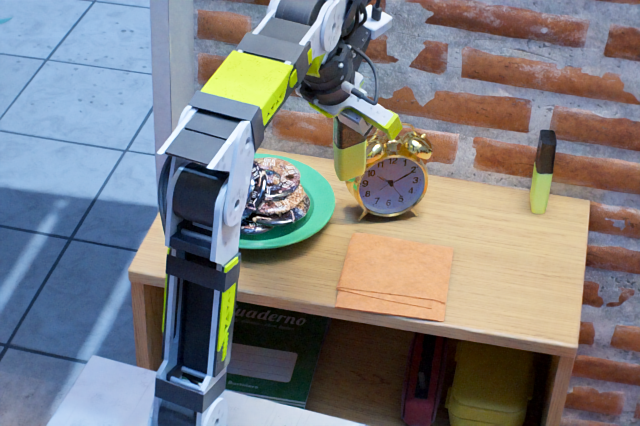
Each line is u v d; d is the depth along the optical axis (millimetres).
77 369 2764
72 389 1597
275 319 2064
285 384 1943
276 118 1963
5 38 3957
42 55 3876
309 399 1957
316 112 1945
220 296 1301
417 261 1773
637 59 1773
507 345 1677
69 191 3302
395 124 1504
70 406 1572
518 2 1768
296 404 1909
